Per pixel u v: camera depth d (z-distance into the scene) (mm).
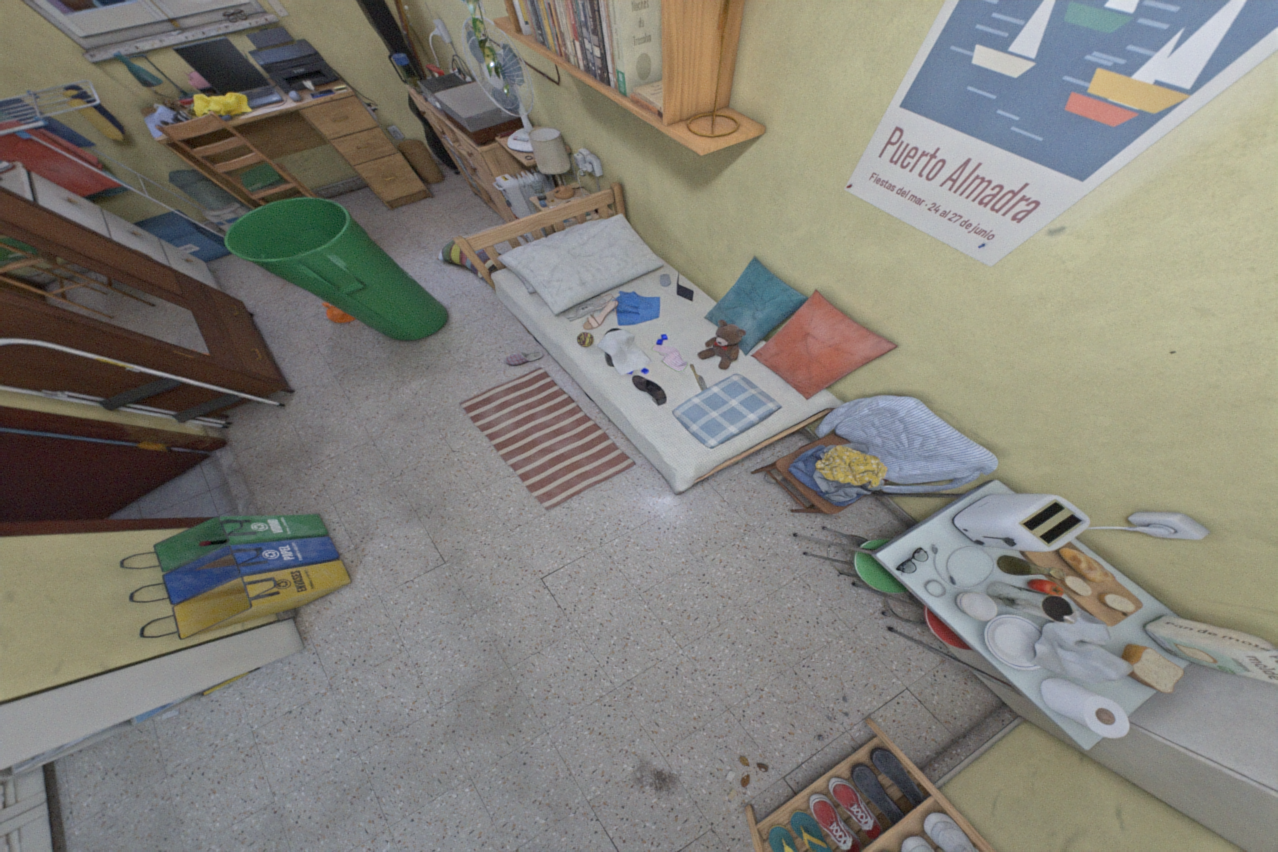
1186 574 834
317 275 1526
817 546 1672
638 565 1653
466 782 1353
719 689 1456
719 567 1643
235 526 1404
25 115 1795
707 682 1466
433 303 2122
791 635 1528
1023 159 570
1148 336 602
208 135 2175
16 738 881
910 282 860
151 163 2201
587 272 1413
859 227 863
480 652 1524
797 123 806
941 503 1386
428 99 1894
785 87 773
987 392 905
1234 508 675
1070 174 543
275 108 1970
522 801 1328
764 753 1371
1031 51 493
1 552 1063
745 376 1377
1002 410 908
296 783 1361
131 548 1309
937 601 933
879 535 1687
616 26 800
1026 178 583
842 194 839
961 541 991
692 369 1392
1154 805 963
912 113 638
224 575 1451
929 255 784
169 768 1386
